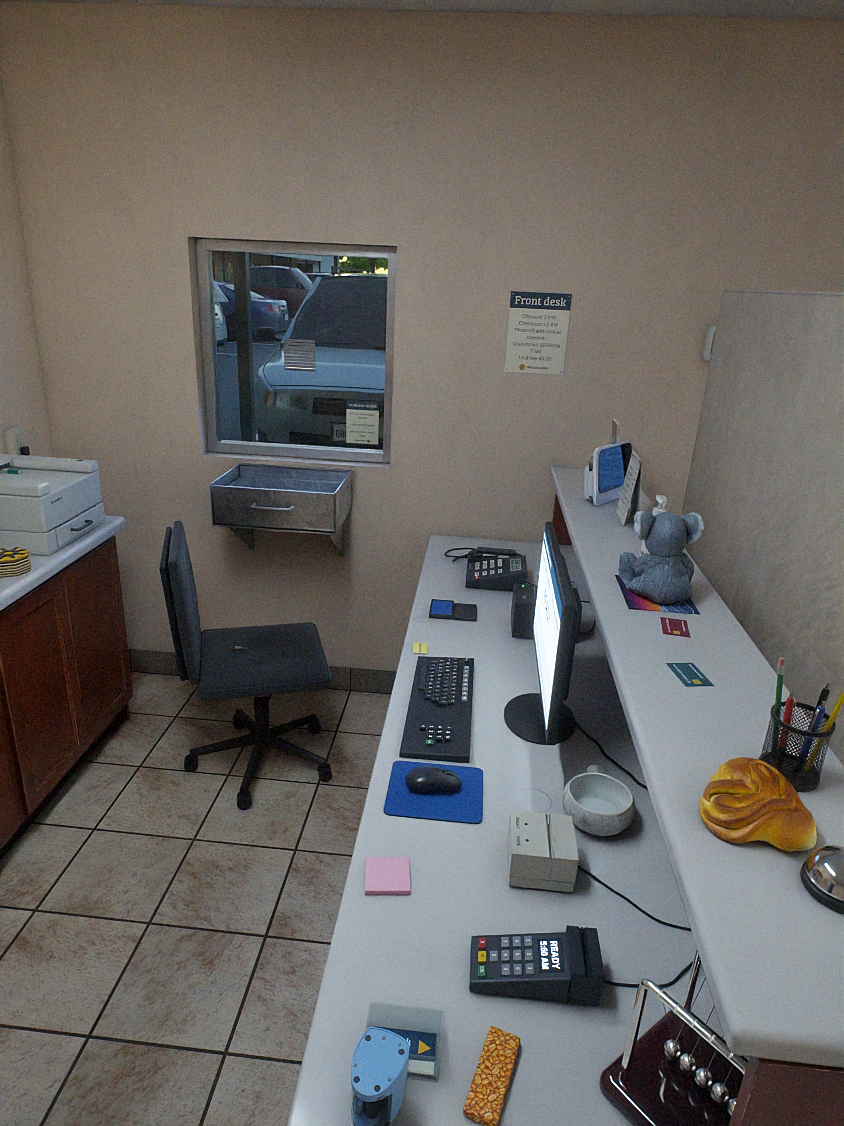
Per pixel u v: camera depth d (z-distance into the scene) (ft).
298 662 8.365
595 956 3.459
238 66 8.012
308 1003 6.093
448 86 7.897
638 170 8.014
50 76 8.216
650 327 8.576
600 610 5.183
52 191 8.648
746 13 7.343
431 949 3.695
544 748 5.339
